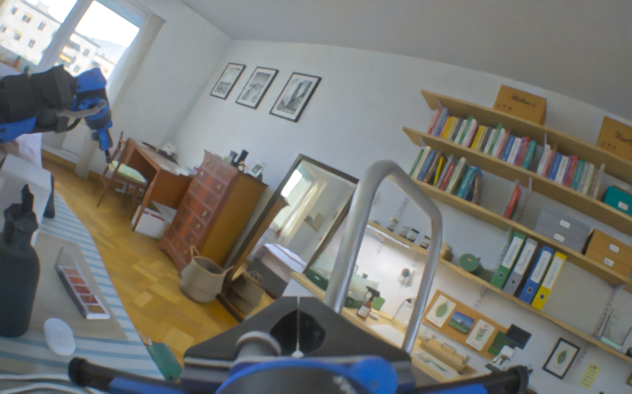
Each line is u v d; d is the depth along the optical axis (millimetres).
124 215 3612
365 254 2518
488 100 2308
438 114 2251
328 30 3183
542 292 1476
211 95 4517
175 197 3528
